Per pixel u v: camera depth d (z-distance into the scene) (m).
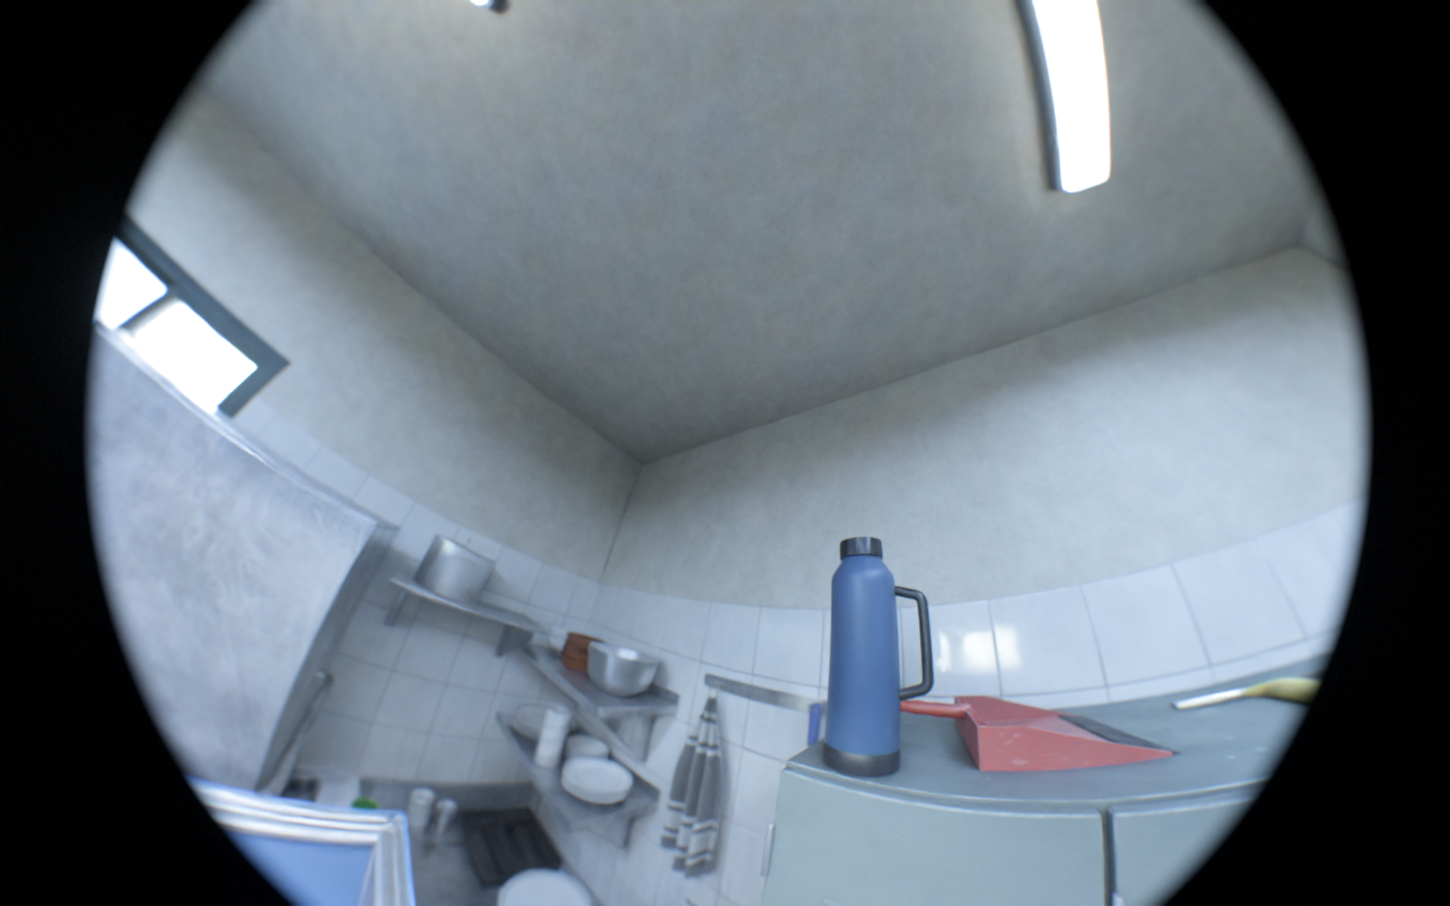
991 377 0.734
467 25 0.260
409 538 0.744
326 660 0.314
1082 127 0.242
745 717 0.600
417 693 0.571
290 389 0.487
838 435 1.010
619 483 1.632
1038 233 0.482
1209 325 0.289
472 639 0.799
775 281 0.784
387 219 0.641
